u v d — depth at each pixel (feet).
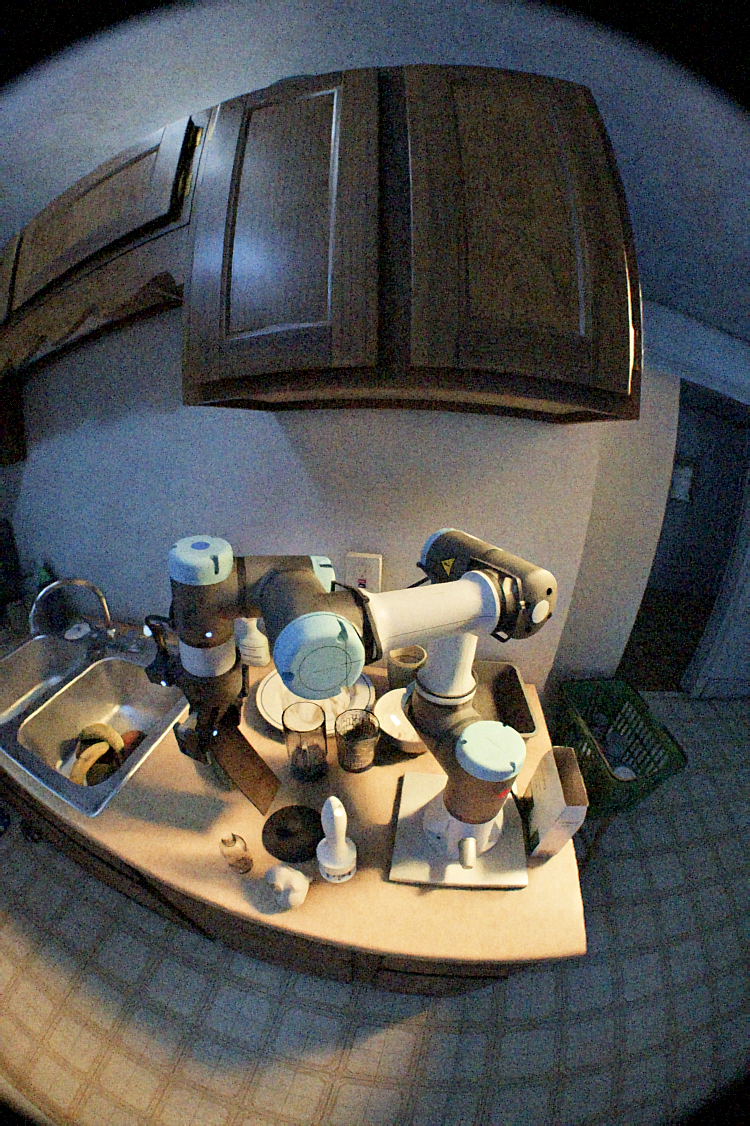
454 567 1.260
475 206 0.798
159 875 1.268
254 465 2.502
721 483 9.798
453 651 1.446
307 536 2.649
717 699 5.968
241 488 2.599
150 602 3.305
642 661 7.776
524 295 0.933
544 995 1.955
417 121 0.596
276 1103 0.924
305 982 2.375
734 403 3.919
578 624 3.148
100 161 1.047
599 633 3.131
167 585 3.156
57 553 3.410
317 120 0.648
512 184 0.707
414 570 2.580
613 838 3.711
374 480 2.375
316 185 0.846
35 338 1.370
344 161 0.758
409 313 1.095
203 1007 1.886
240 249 1.024
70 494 3.008
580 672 3.347
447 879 1.327
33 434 2.811
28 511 3.283
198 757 1.257
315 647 0.749
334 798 1.171
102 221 0.952
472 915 1.172
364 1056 1.558
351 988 2.334
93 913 2.552
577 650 3.258
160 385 2.361
